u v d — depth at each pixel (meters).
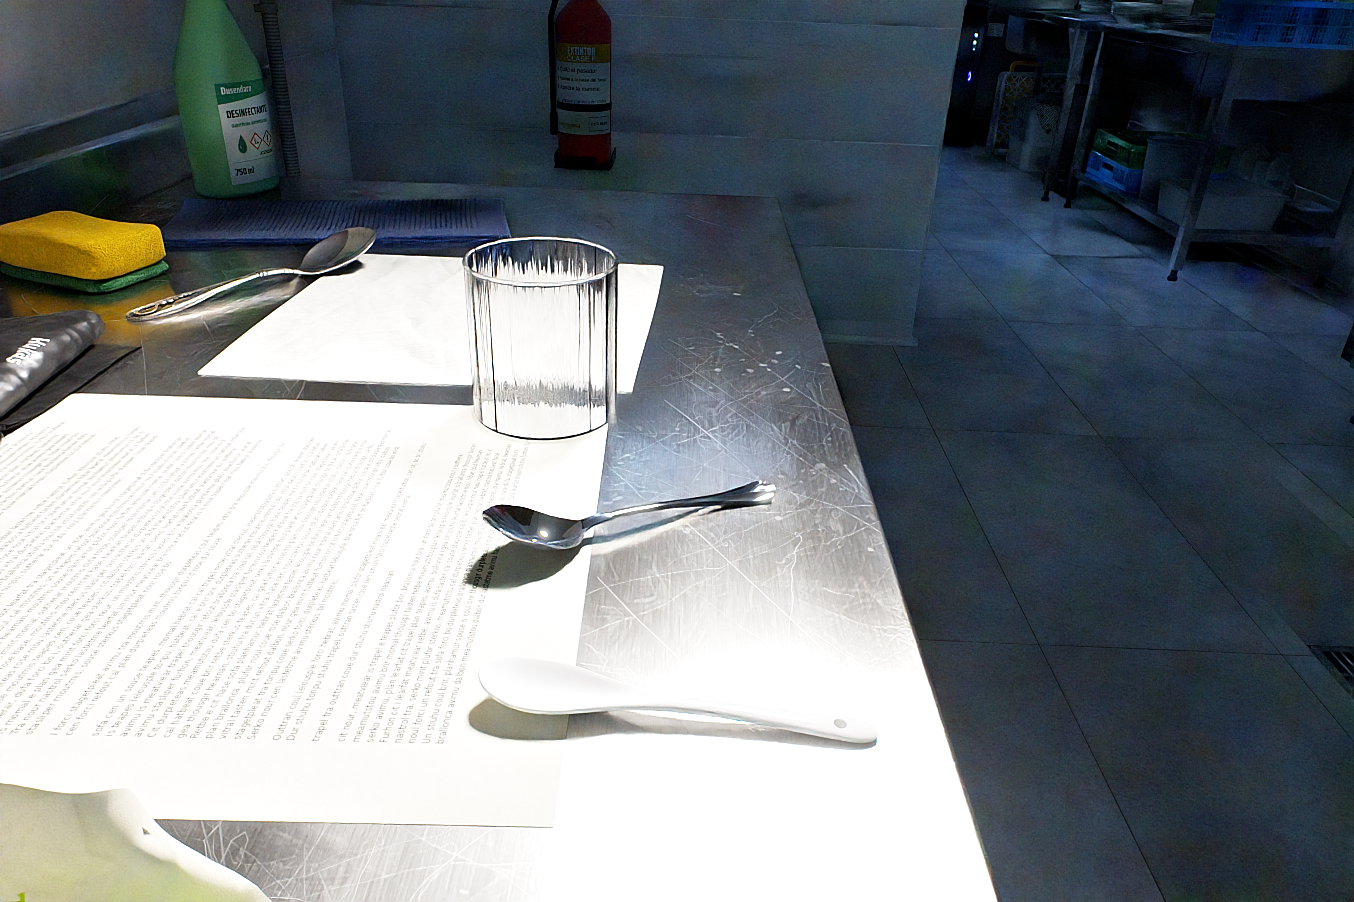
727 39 2.689
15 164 0.852
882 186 2.874
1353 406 2.792
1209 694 1.654
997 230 4.478
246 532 0.425
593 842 0.285
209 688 0.336
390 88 2.768
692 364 0.617
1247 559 2.040
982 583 1.925
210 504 0.444
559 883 0.272
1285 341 3.266
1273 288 3.815
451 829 0.287
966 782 1.456
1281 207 3.768
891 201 2.894
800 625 0.381
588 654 0.360
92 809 0.214
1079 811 1.414
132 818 0.220
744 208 1.000
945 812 0.300
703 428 0.535
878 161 2.839
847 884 0.275
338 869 0.273
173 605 0.377
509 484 0.471
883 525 2.108
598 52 2.566
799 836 0.290
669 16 2.666
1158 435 2.568
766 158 2.841
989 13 6.094
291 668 0.347
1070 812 1.412
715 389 0.583
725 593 0.398
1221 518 2.190
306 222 0.870
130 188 0.921
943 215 4.703
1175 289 3.753
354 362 0.597
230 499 0.449
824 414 0.557
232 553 0.410
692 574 0.409
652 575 0.408
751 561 0.420
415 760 0.310
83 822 0.213
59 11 0.902
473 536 0.429
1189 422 2.650
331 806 0.293
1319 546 2.098
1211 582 1.958
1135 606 1.875
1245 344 3.225
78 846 0.214
